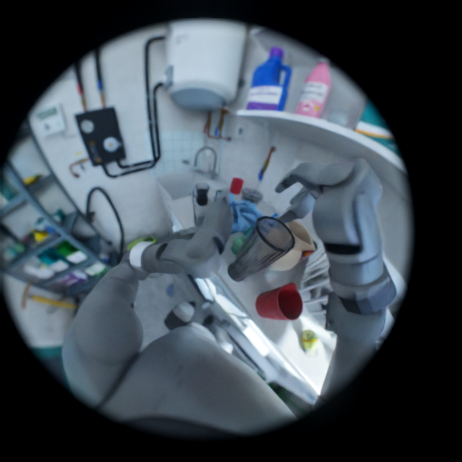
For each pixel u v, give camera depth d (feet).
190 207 1.649
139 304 2.728
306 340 0.439
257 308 0.715
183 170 3.231
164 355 0.180
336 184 0.194
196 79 0.739
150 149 2.193
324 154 0.831
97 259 2.126
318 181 0.288
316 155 0.933
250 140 1.710
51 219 0.924
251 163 1.975
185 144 2.612
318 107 0.401
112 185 2.202
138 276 0.633
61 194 1.356
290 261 0.722
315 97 0.352
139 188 2.782
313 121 0.443
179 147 2.589
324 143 0.688
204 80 0.754
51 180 1.029
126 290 0.355
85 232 2.349
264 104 0.717
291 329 0.581
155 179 2.911
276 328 0.608
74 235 2.111
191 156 3.011
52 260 1.283
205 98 1.068
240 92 1.203
